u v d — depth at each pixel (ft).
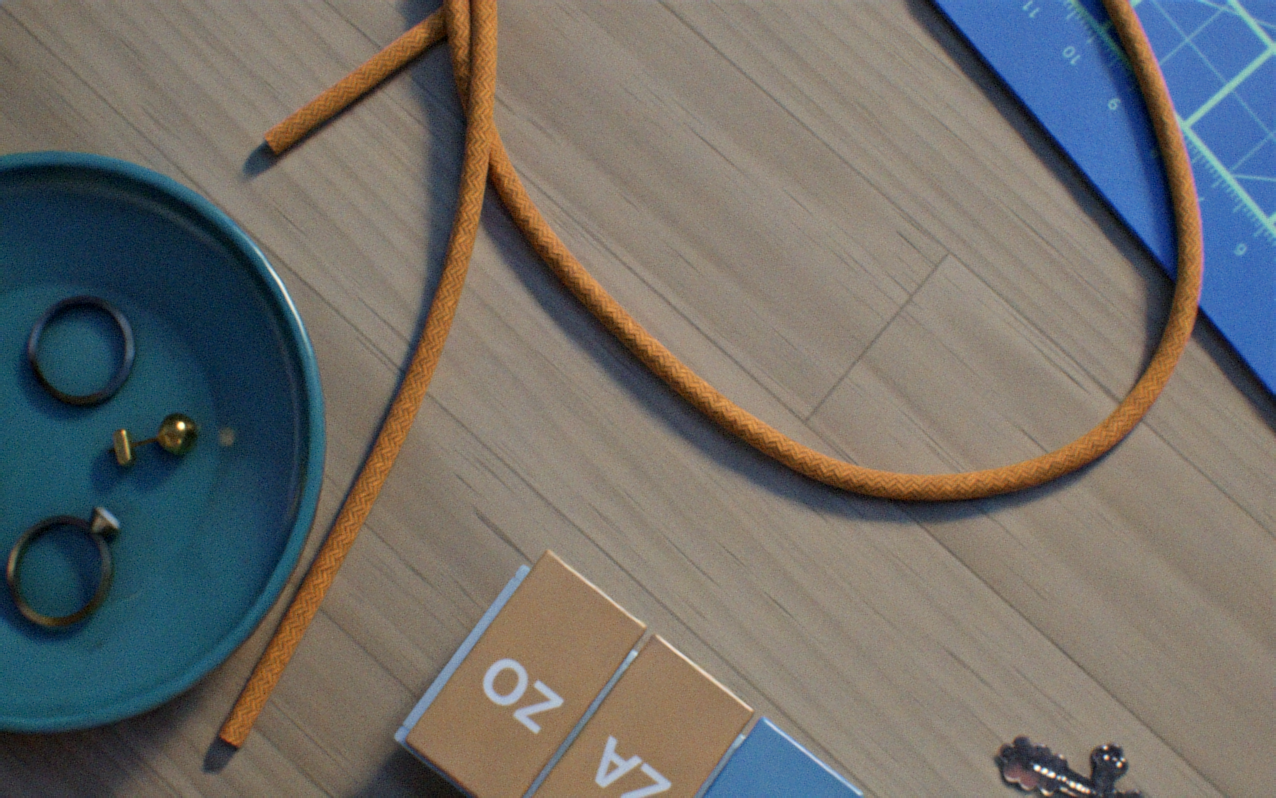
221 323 1.432
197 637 1.395
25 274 1.444
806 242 1.466
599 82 1.480
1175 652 1.429
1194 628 1.431
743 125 1.477
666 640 1.355
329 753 1.418
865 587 1.434
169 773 1.416
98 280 1.445
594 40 1.484
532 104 1.478
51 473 1.430
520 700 1.347
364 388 1.451
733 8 1.488
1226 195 1.459
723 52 1.484
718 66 1.482
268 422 1.420
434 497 1.442
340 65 1.482
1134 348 1.456
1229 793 1.416
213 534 1.419
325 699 1.423
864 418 1.449
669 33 1.485
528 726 1.345
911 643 1.429
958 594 1.434
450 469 1.444
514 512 1.440
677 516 1.440
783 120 1.477
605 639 1.353
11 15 1.486
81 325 1.443
